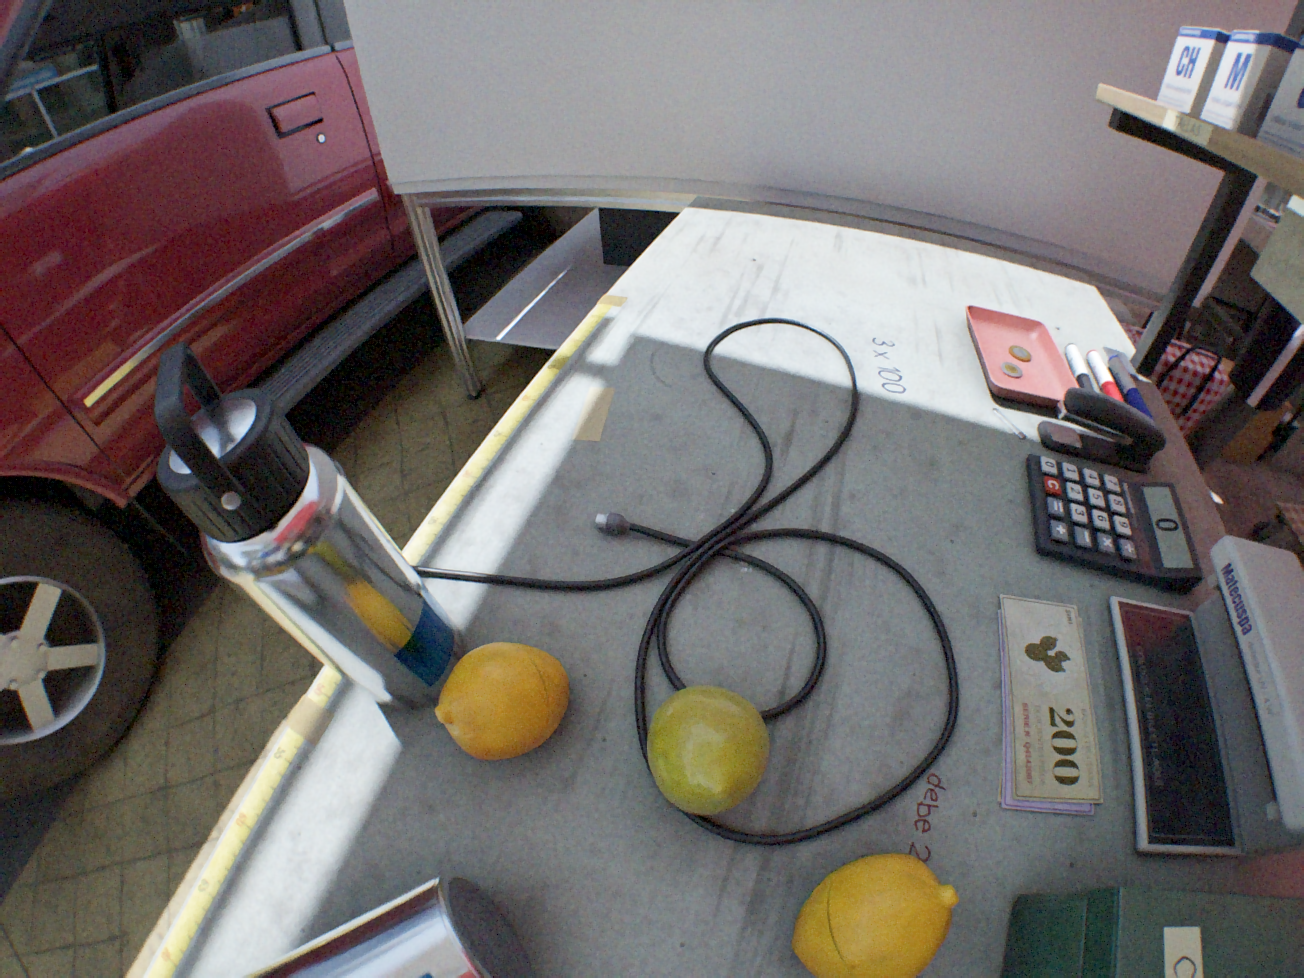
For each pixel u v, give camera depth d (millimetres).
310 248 1161
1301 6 183
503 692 225
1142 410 419
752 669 291
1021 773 228
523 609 323
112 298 704
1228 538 216
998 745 244
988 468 392
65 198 558
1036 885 186
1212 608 252
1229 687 216
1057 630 286
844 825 226
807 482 389
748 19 684
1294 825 116
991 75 618
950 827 217
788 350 509
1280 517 1018
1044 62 567
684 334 532
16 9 379
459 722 219
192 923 168
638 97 839
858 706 271
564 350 520
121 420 793
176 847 695
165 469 139
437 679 269
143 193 702
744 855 220
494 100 906
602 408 455
